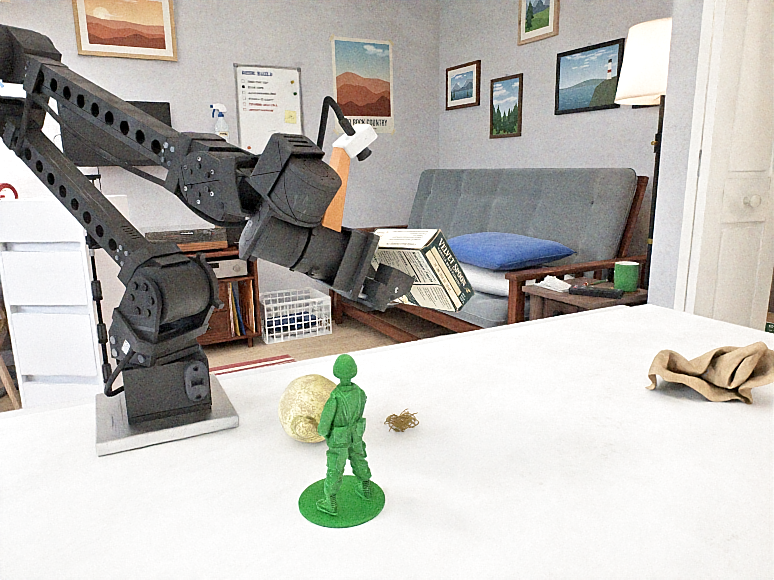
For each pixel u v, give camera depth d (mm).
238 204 536
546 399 741
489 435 645
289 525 487
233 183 530
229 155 569
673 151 1731
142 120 611
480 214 3223
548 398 744
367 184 3847
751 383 705
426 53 3882
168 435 638
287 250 541
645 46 1897
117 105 627
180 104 3182
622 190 2445
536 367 859
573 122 2965
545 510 503
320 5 3465
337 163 556
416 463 586
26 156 724
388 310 4033
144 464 592
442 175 3628
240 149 596
